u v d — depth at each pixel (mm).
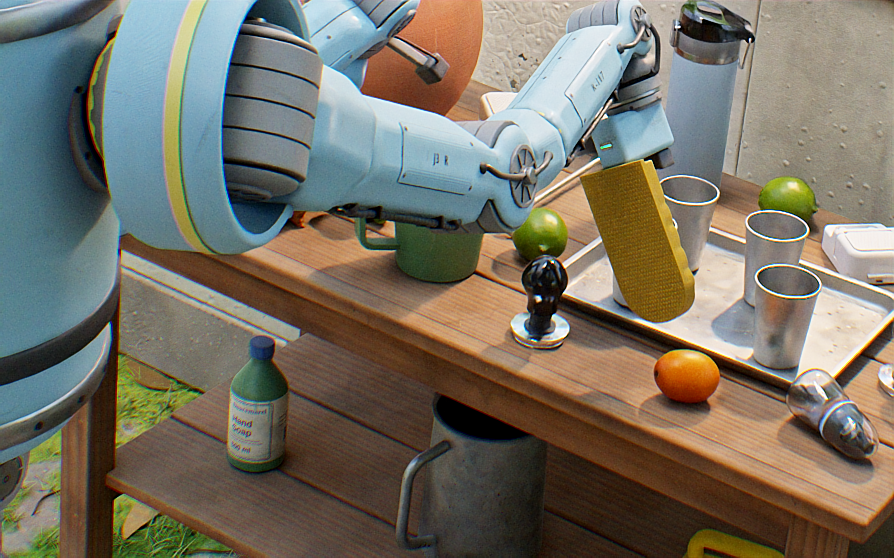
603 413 2254
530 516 2675
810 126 2824
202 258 2556
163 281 3539
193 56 1535
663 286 2262
